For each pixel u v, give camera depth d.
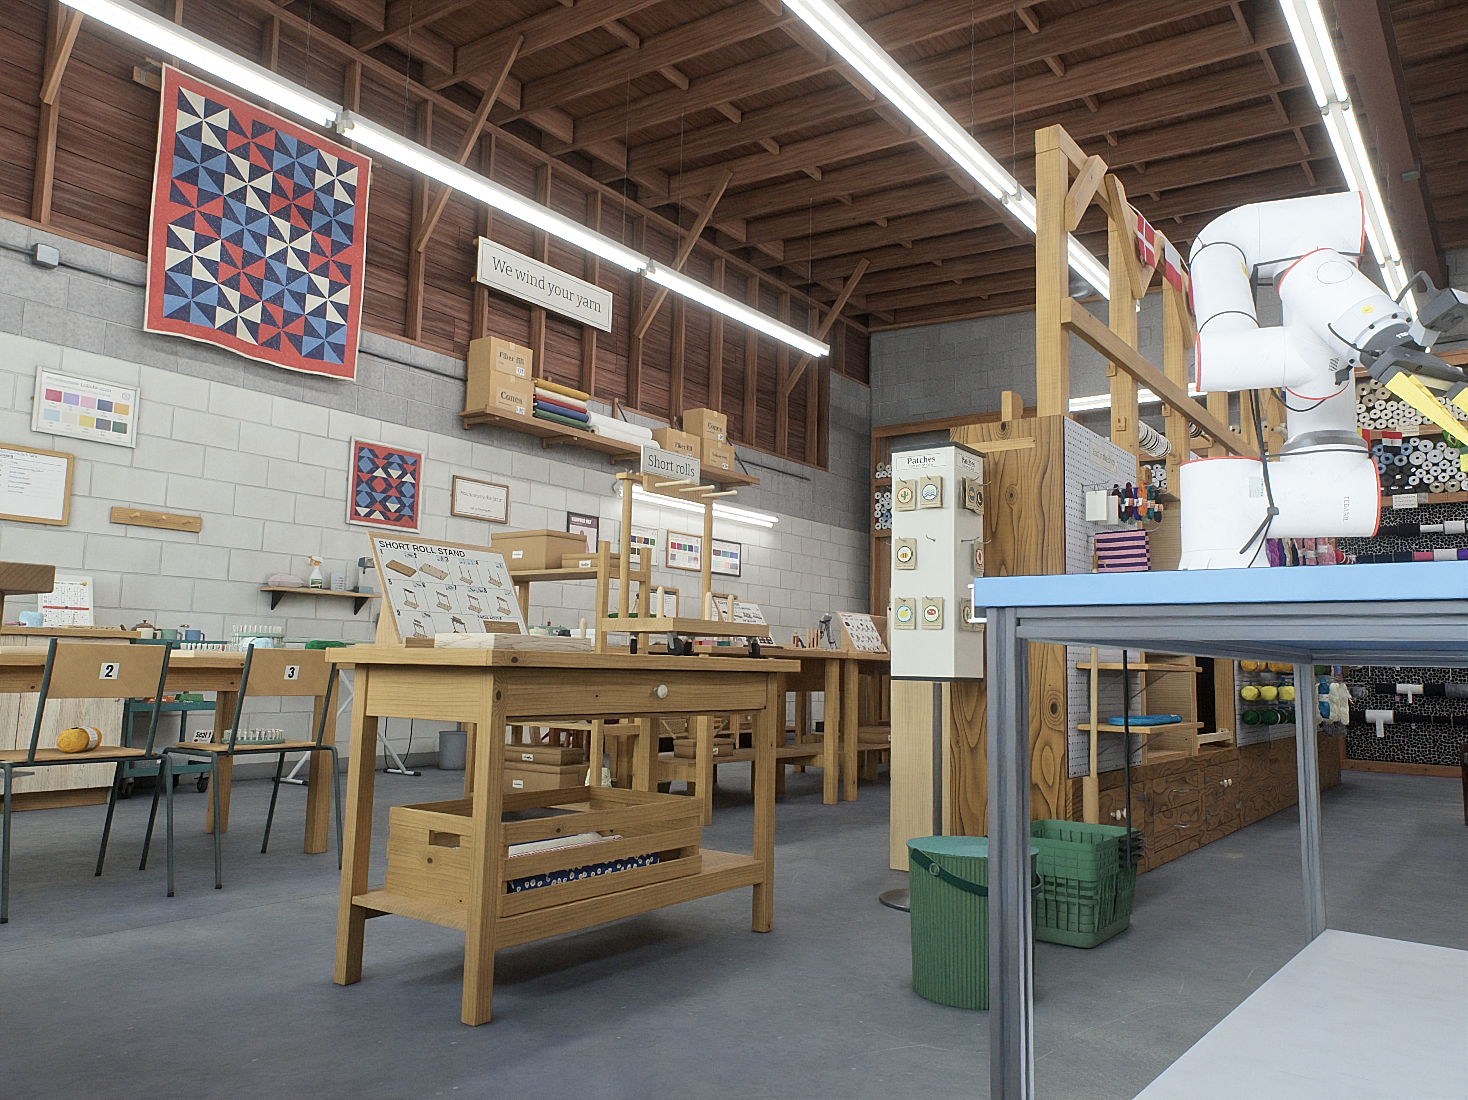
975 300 12.641
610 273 9.853
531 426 8.411
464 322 8.452
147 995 2.433
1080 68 7.662
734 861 3.097
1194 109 7.770
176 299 6.393
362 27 7.621
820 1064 2.080
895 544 3.636
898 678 3.595
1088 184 3.989
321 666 3.929
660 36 7.593
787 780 7.359
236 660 3.953
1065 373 3.810
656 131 9.062
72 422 6.005
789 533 11.792
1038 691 3.686
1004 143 8.620
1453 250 9.946
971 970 2.452
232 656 3.961
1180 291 4.926
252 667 3.722
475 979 2.264
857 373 13.476
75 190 6.231
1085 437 3.935
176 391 6.480
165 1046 2.119
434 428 7.989
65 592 5.805
